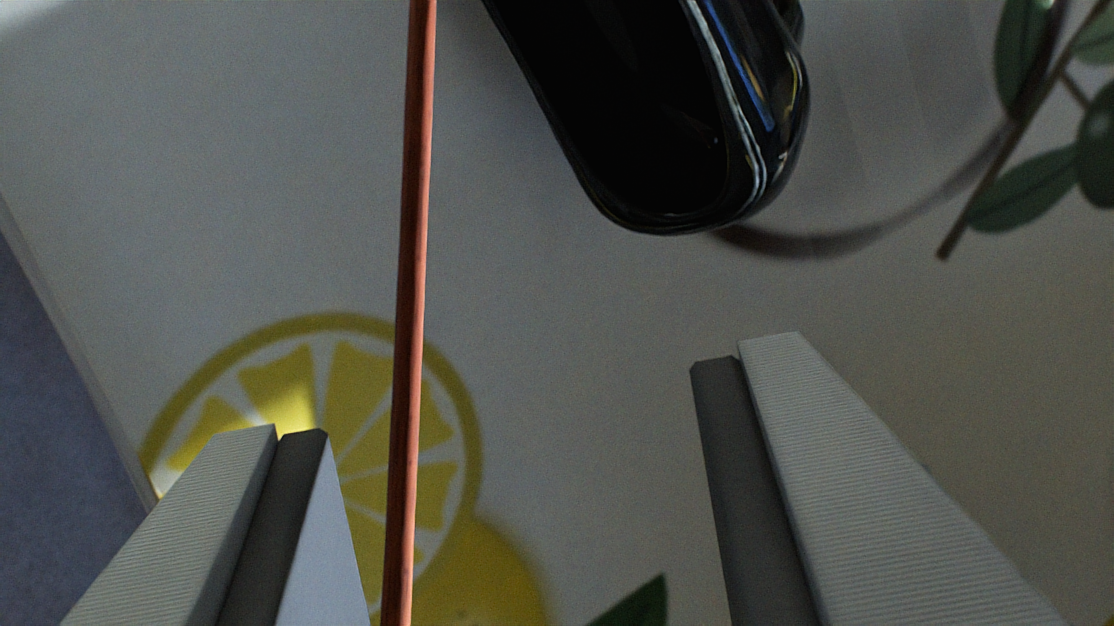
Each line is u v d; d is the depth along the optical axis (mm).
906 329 412
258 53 336
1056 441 439
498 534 385
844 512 59
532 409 380
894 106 394
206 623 63
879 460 63
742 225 387
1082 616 459
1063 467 442
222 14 331
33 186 327
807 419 68
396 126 350
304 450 77
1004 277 419
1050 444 439
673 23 348
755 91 325
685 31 348
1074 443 442
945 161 403
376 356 362
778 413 69
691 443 398
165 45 329
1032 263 421
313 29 338
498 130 359
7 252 1115
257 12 333
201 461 76
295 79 340
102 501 1184
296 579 68
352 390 362
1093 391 439
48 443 1159
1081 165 418
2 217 354
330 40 340
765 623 56
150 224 337
